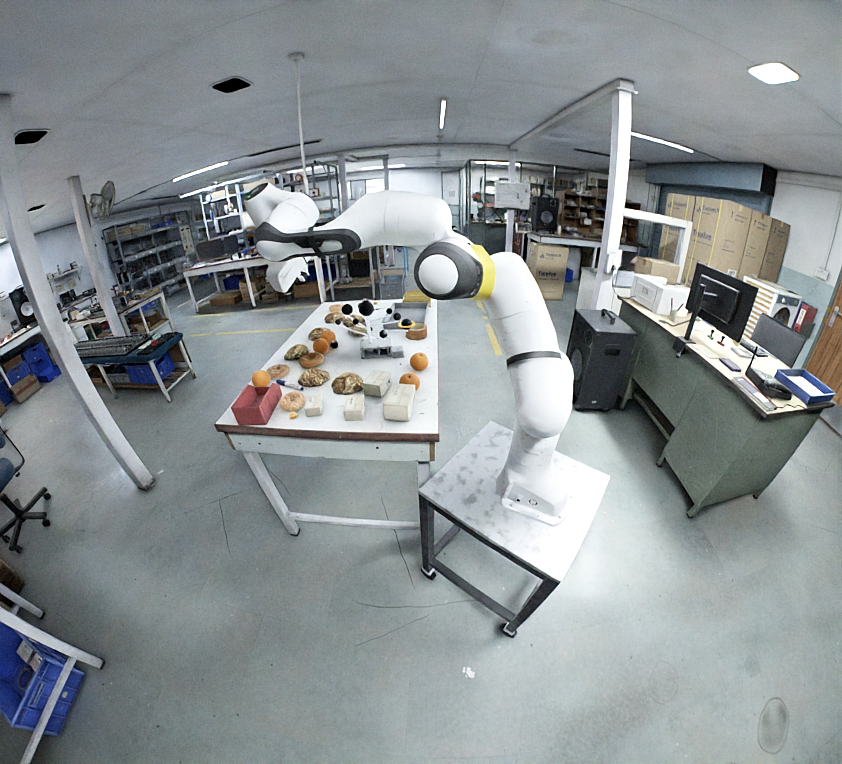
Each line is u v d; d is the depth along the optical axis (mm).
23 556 799
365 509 1451
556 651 812
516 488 713
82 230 1828
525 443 653
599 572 1060
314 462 1730
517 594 1040
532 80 1552
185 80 1011
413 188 7738
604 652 764
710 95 996
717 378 1075
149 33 528
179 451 1763
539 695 681
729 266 1981
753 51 452
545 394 520
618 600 931
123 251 4746
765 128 1024
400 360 1208
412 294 1794
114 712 422
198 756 412
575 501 728
